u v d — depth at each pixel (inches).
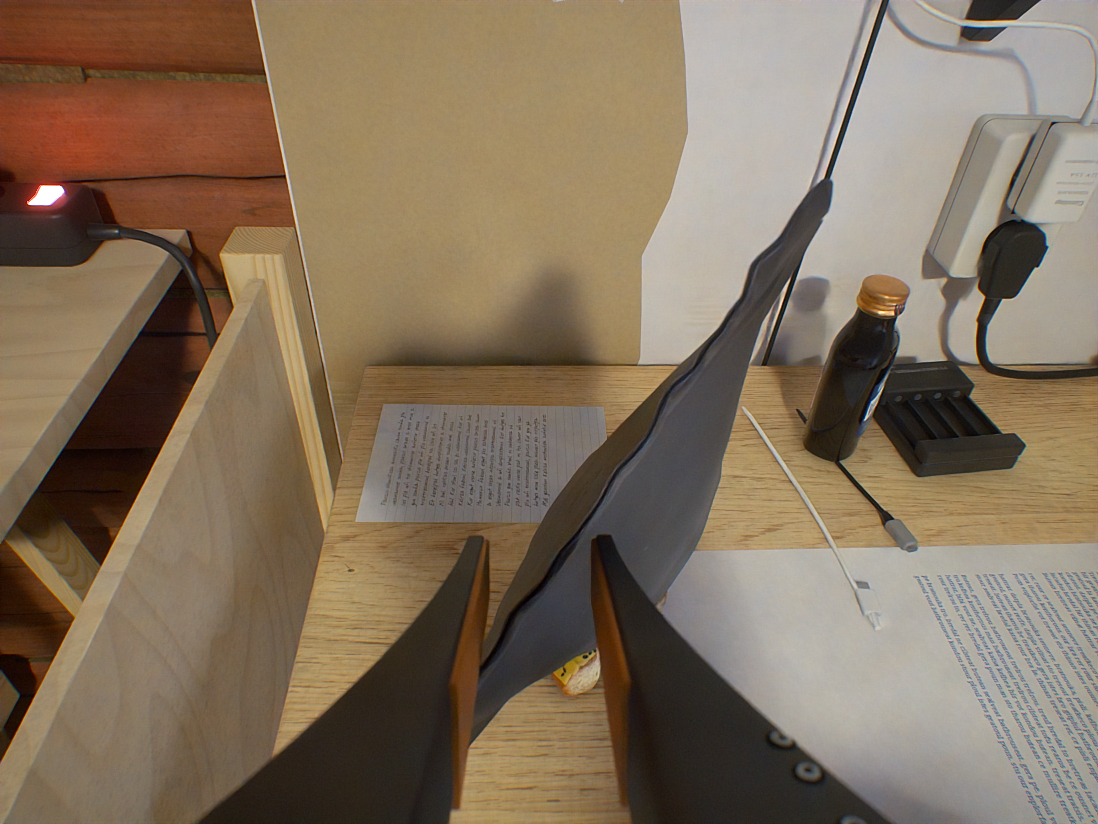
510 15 19.77
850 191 23.54
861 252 24.94
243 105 22.60
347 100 20.87
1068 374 26.56
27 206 21.17
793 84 21.36
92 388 18.61
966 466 22.56
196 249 25.27
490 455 22.48
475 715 7.03
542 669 8.00
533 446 22.87
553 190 22.90
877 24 19.46
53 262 21.80
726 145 22.36
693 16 20.08
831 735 16.25
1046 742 16.35
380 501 20.87
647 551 8.83
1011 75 21.58
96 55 21.43
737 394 8.57
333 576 18.87
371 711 3.76
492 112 21.32
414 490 21.24
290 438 24.63
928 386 24.17
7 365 18.37
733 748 3.46
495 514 20.69
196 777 17.13
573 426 23.66
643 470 7.40
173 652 15.99
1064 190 20.60
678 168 22.72
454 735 4.16
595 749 15.80
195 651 17.11
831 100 21.71
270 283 22.24
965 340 27.54
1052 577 19.88
